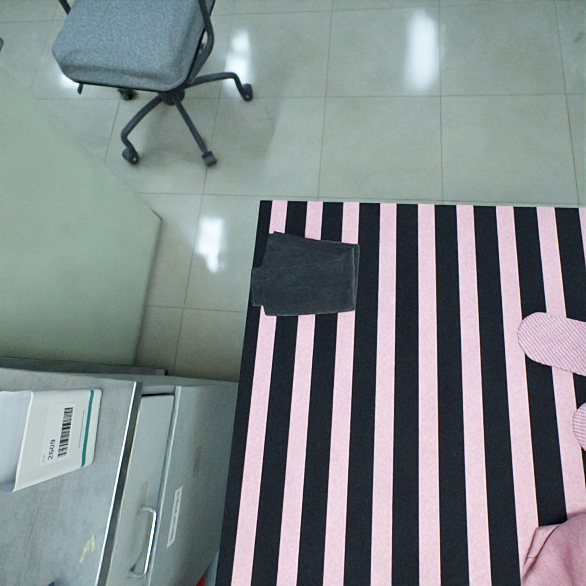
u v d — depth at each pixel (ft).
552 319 1.998
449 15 6.076
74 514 1.858
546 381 1.934
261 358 2.135
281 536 1.880
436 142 5.483
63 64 4.420
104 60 4.282
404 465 1.904
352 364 2.069
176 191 5.762
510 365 1.974
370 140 5.617
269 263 2.213
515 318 2.036
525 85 5.569
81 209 3.887
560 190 5.072
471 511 1.816
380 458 1.925
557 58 5.630
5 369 2.111
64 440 1.716
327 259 2.155
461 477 1.860
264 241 2.329
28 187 3.216
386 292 2.156
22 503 1.901
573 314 2.007
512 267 2.112
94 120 6.327
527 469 1.837
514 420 1.902
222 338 5.051
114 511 1.869
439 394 1.976
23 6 7.283
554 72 5.572
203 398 3.077
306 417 2.021
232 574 1.859
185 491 2.793
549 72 5.581
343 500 1.892
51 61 6.807
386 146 5.559
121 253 4.658
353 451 1.949
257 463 1.986
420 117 5.627
